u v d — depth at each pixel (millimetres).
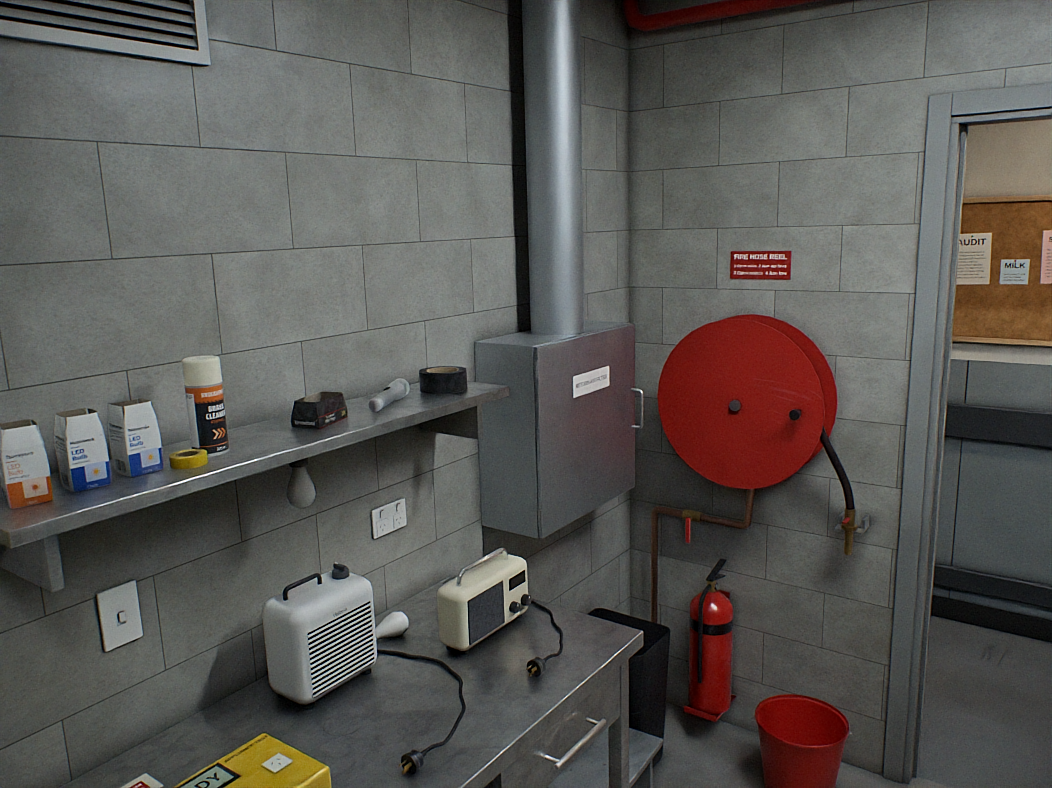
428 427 2143
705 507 2977
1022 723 3027
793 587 2835
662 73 2773
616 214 2872
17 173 1337
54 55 1364
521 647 1923
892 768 2734
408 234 2065
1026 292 3389
